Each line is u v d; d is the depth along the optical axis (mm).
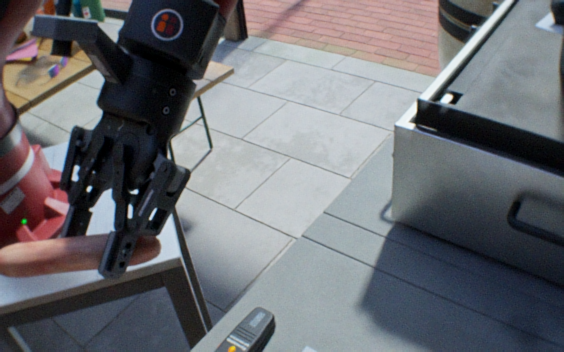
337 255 617
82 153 456
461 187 542
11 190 598
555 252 504
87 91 3096
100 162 416
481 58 671
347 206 683
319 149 2344
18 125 596
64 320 1701
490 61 656
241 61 3158
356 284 579
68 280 577
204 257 1890
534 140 470
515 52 674
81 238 411
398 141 564
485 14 1201
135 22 359
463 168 527
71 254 402
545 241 506
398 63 2937
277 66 3052
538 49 678
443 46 1415
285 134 2468
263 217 2028
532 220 504
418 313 537
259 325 522
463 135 522
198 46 373
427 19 3438
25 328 1679
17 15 501
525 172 480
